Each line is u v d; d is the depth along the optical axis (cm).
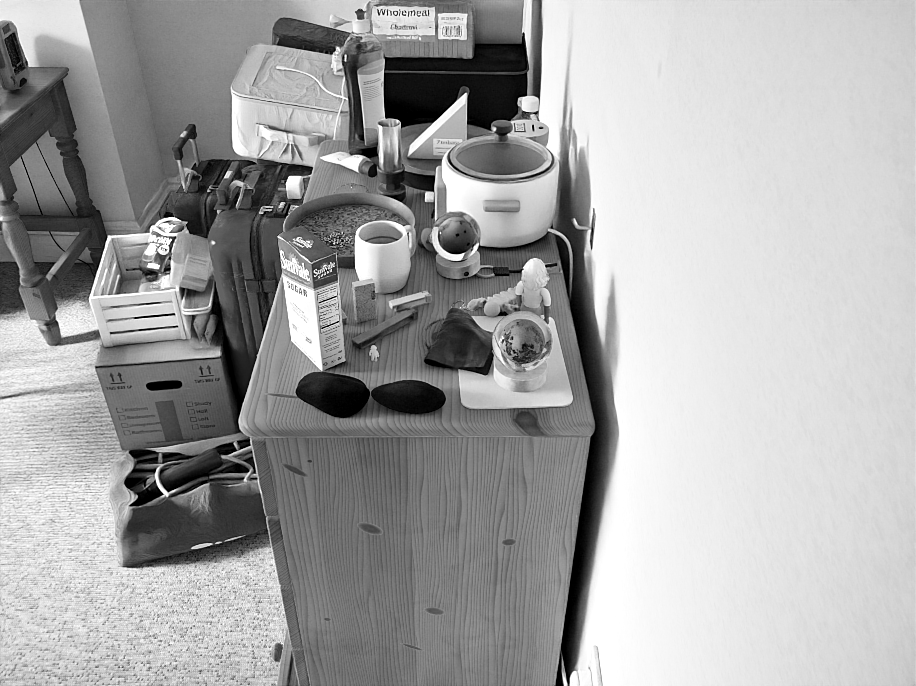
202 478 210.5
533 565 124.7
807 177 48.5
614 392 109.8
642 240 93.8
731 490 61.4
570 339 119.5
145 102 314.1
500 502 116.3
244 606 193.8
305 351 114.9
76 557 204.7
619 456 105.6
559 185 179.5
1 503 218.5
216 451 209.4
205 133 324.7
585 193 139.8
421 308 125.4
